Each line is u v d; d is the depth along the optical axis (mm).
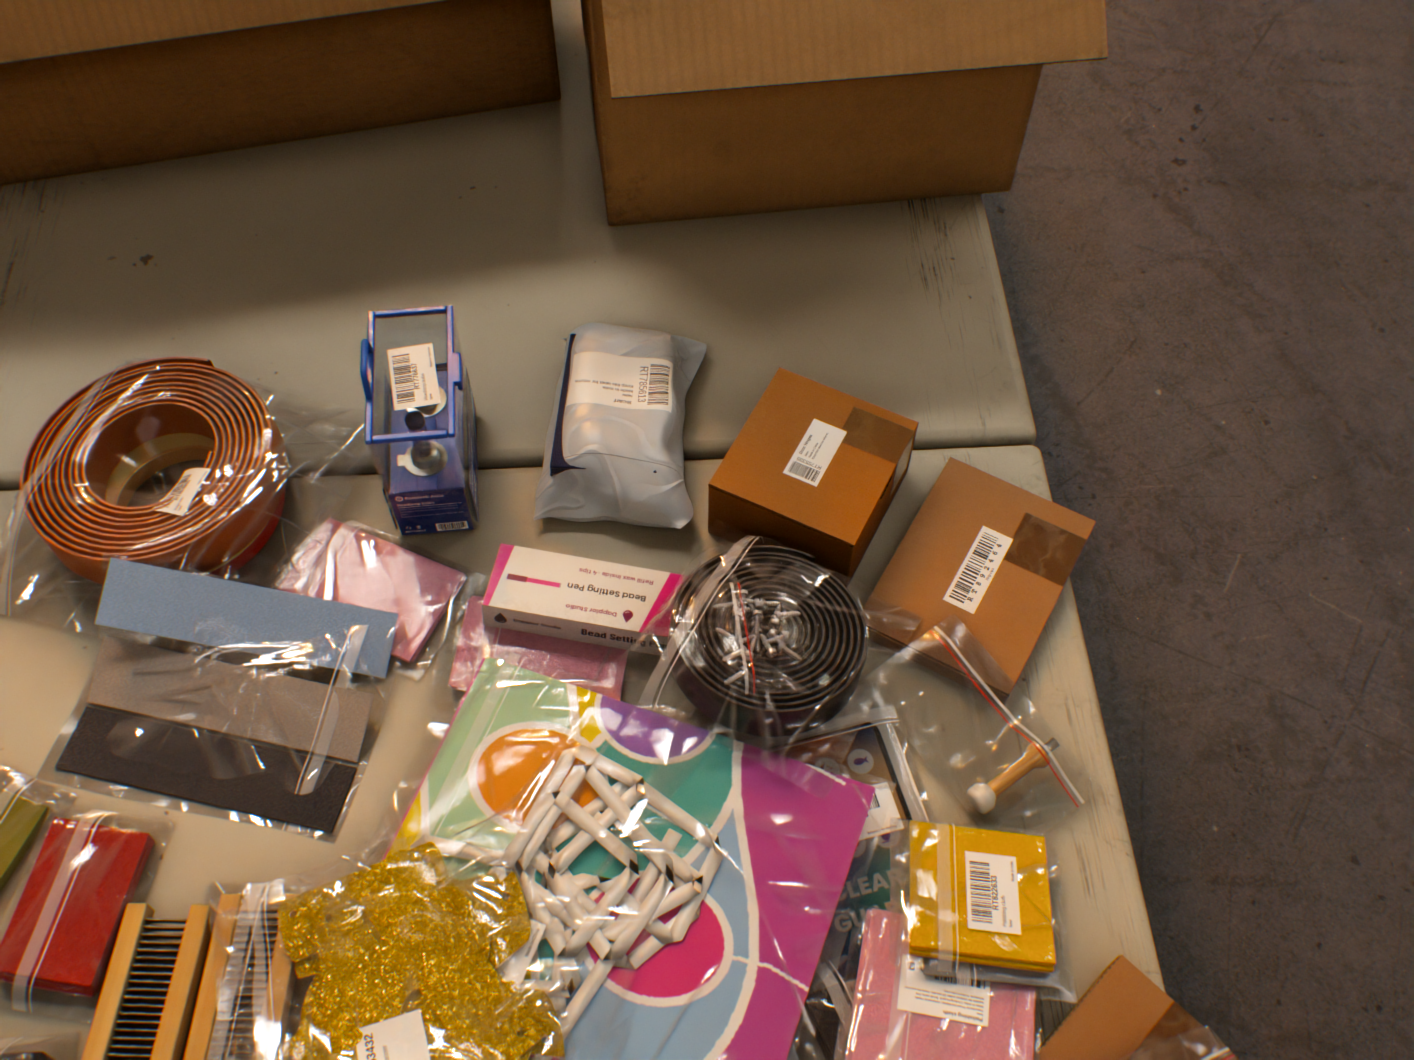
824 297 954
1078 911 728
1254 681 1623
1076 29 794
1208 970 1444
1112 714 1598
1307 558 1714
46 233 978
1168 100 2159
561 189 1007
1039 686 798
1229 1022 1416
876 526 844
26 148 980
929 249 979
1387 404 1844
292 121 1014
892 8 783
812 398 841
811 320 943
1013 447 889
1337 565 1709
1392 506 1757
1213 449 1802
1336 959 1451
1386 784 1556
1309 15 2273
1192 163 2085
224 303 945
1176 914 1475
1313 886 1493
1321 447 1805
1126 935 722
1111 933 722
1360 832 1526
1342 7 2285
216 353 922
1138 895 734
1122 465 1786
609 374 862
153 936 705
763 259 972
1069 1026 675
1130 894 733
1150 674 1626
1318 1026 1415
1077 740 780
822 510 797
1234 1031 1411
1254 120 2137
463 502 819
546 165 1020
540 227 986
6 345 923
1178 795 1546
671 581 803
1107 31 2246
